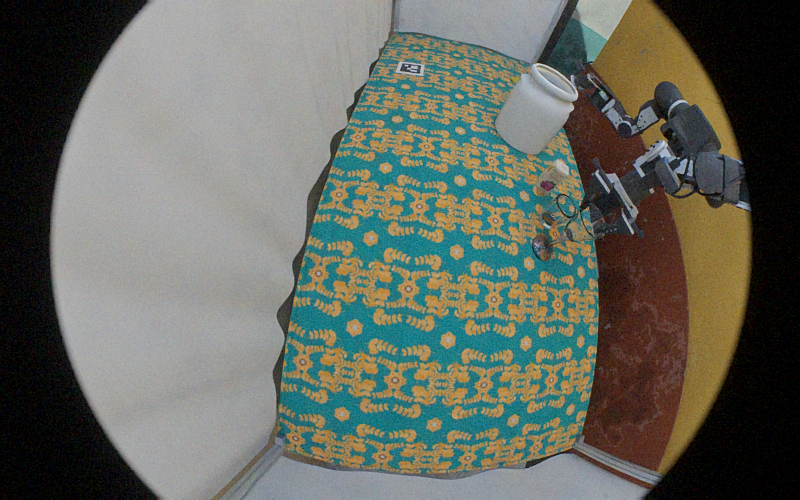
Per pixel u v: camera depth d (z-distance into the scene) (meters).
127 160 0.072
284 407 0.336
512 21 0.627
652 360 0.427
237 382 0.238
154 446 0.061
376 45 0.618
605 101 0.465
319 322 0.398
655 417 0.291
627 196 0.253
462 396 0.370
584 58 1.482
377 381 0.372
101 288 0.062
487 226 0.485
